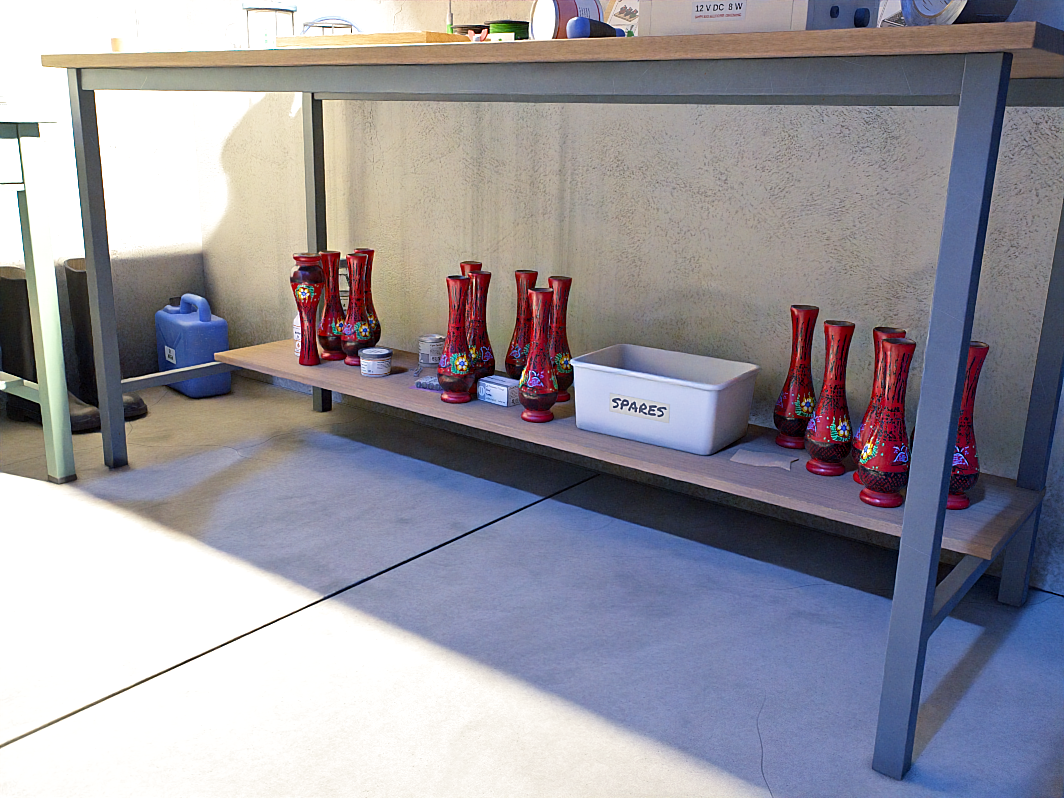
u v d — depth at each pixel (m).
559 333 2.036
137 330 2.890
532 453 2.381
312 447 2.389
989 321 1.708
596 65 1.292
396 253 2.523
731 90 1.188
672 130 1.994
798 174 1.857
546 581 1.724
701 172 1.974
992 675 1.466
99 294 2.119
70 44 2.599
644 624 1.585
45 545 1.823
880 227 1.786
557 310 2.025
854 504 1.545
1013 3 1.095
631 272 2.116
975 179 1.040
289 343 2.535
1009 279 1.676
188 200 2.944
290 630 1.542
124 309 2.847
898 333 1.557
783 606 1.657
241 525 1.929
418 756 1.247
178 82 1.821
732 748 1.278
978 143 1.031
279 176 2.734
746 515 2.037
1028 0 1.583
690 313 2.050
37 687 1.379
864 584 1.744
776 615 1.626
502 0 2.179
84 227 2.094
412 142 2.417
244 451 2.350
